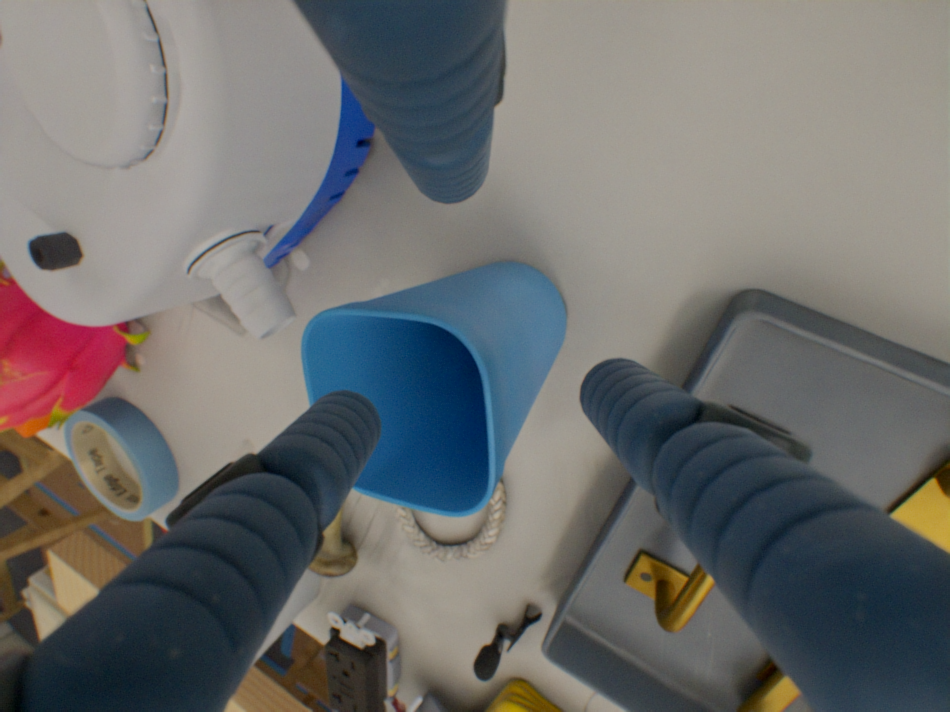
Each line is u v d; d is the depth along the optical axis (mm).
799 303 189
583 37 189
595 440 245
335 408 102
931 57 152
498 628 308
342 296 281
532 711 308
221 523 58
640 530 248
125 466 455
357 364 187
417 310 144
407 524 311
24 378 315
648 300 212
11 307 315
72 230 198
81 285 209
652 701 262
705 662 259
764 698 239
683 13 174
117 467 456
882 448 191
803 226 180
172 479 416
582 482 257
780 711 238
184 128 158
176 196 170
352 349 183
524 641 315
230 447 376
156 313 358
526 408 177
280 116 178
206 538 55
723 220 190
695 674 264
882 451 192
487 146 78
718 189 187
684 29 175
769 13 164
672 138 188
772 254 187
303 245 280
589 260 217
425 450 193
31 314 318
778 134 174
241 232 200
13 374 308
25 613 3290
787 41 165
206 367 355
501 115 211
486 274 198
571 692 312
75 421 411
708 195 189
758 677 245
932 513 189
